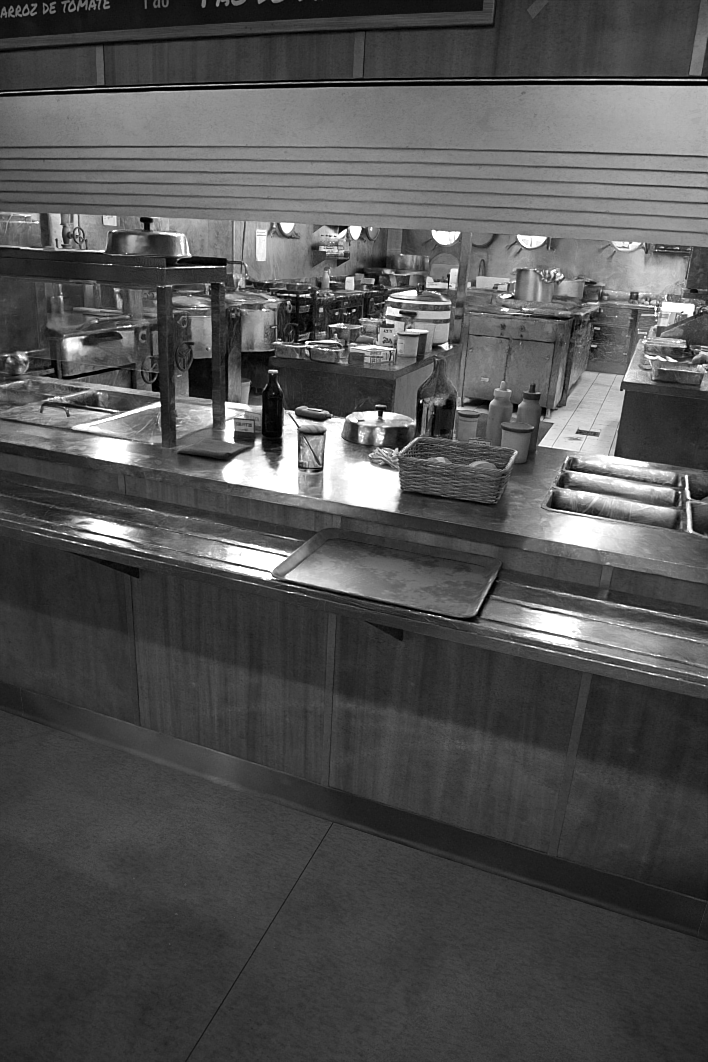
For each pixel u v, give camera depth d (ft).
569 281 28.059
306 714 6.416
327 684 6.223
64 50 5.302
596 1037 4.881
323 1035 4.812
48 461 6.584
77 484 6.543
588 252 32.936
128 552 5.199
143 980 5.101
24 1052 4.578
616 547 5.060
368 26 4.474
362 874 6.098
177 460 6.408
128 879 5.910
